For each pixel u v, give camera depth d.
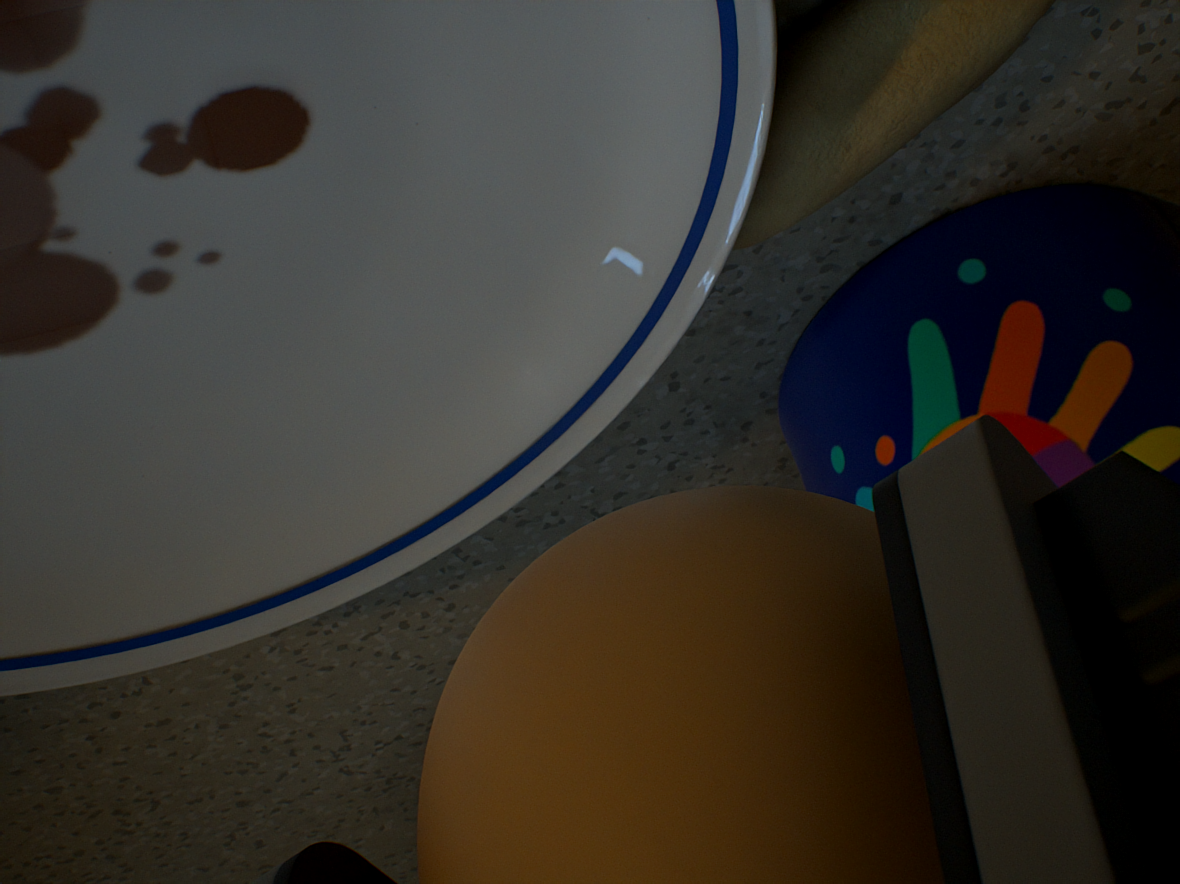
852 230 0.292
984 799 0.068
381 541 0.290
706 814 0.087
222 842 0.394
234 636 0.295
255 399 0.269
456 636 0.355
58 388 0.255
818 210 0.285
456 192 0.246
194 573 0.287
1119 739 0.071
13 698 0.324
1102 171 0.301
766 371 0.316
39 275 0.234
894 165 0.282
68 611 0.284
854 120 0.252
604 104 0.237
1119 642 0.075
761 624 0.094
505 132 0.239
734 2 0.219
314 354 0.265
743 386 0.318
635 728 0.091
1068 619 0.078
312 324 0.260
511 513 0.327
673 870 0.086
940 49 0.249
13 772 0.344
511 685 0.098
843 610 0.095
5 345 0.242
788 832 0.085
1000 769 0.069
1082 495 0.084
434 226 0.251
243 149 0.228
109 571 0.283
